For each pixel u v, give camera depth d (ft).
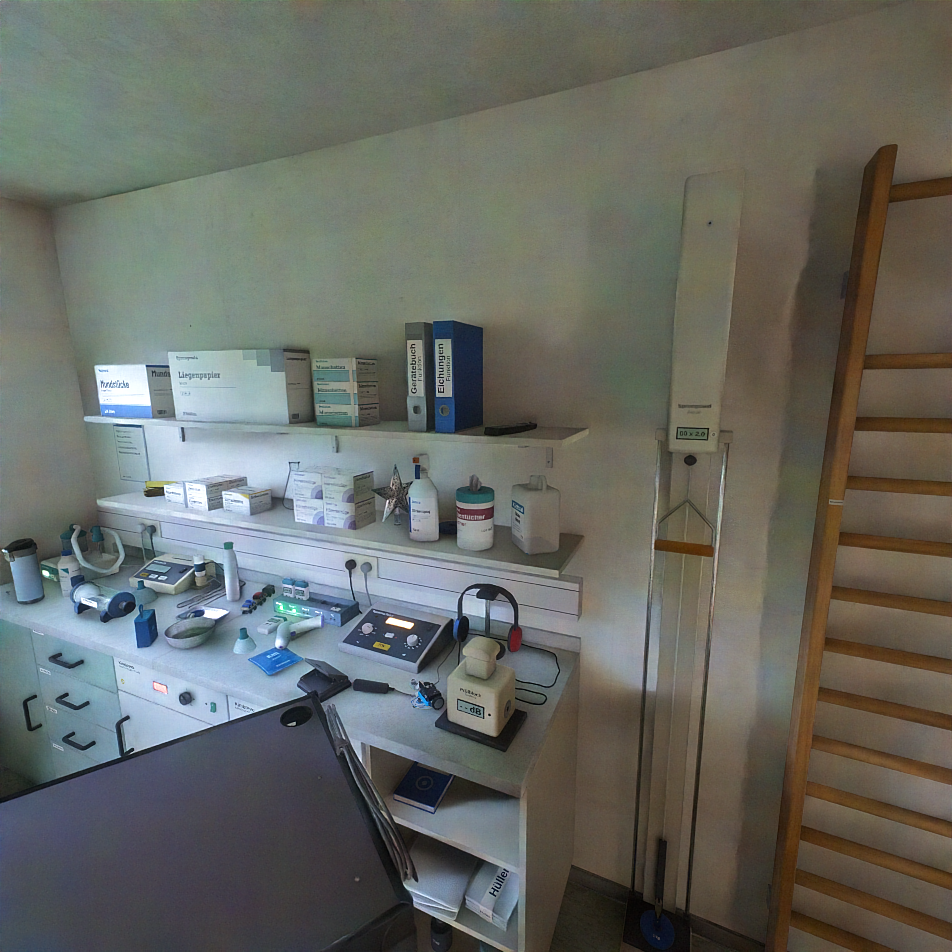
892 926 4.610
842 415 3.708
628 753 5.364
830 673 4.439
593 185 4.523
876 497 4.077
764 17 3.631
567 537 5.057
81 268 7.632
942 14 3.471
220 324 6.687
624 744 5.365
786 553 4.410
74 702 6.190
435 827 4.360
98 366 6.413
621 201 4.453
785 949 4.599
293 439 6.523
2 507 7.416
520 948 4.053
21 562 6.454
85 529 8.421
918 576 4.059
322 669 4.630
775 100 3.900
